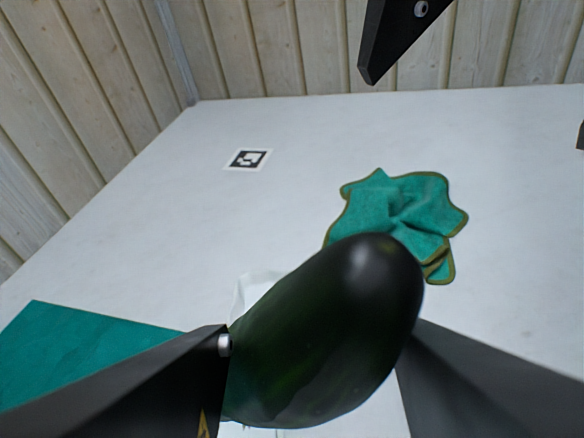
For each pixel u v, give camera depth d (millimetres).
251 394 96
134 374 61
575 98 645
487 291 388
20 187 549
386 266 63
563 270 391
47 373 405
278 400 84
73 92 623
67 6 602
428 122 670
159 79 825
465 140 606
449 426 57
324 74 811
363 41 158
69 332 443
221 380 98
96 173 679
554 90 679
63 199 618
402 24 158
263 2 748
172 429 66
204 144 759
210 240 527
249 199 586
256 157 682
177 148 766
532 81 703
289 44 789
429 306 386
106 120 692
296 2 730
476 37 681
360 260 64
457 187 521
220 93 920
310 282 70
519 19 644
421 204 468
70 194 630
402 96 768
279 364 79
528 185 499
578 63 662
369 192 460
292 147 687
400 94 777
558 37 645
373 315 64
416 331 79
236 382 106
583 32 631
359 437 305
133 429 53
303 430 317
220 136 774
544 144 561
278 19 762
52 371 406
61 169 611
